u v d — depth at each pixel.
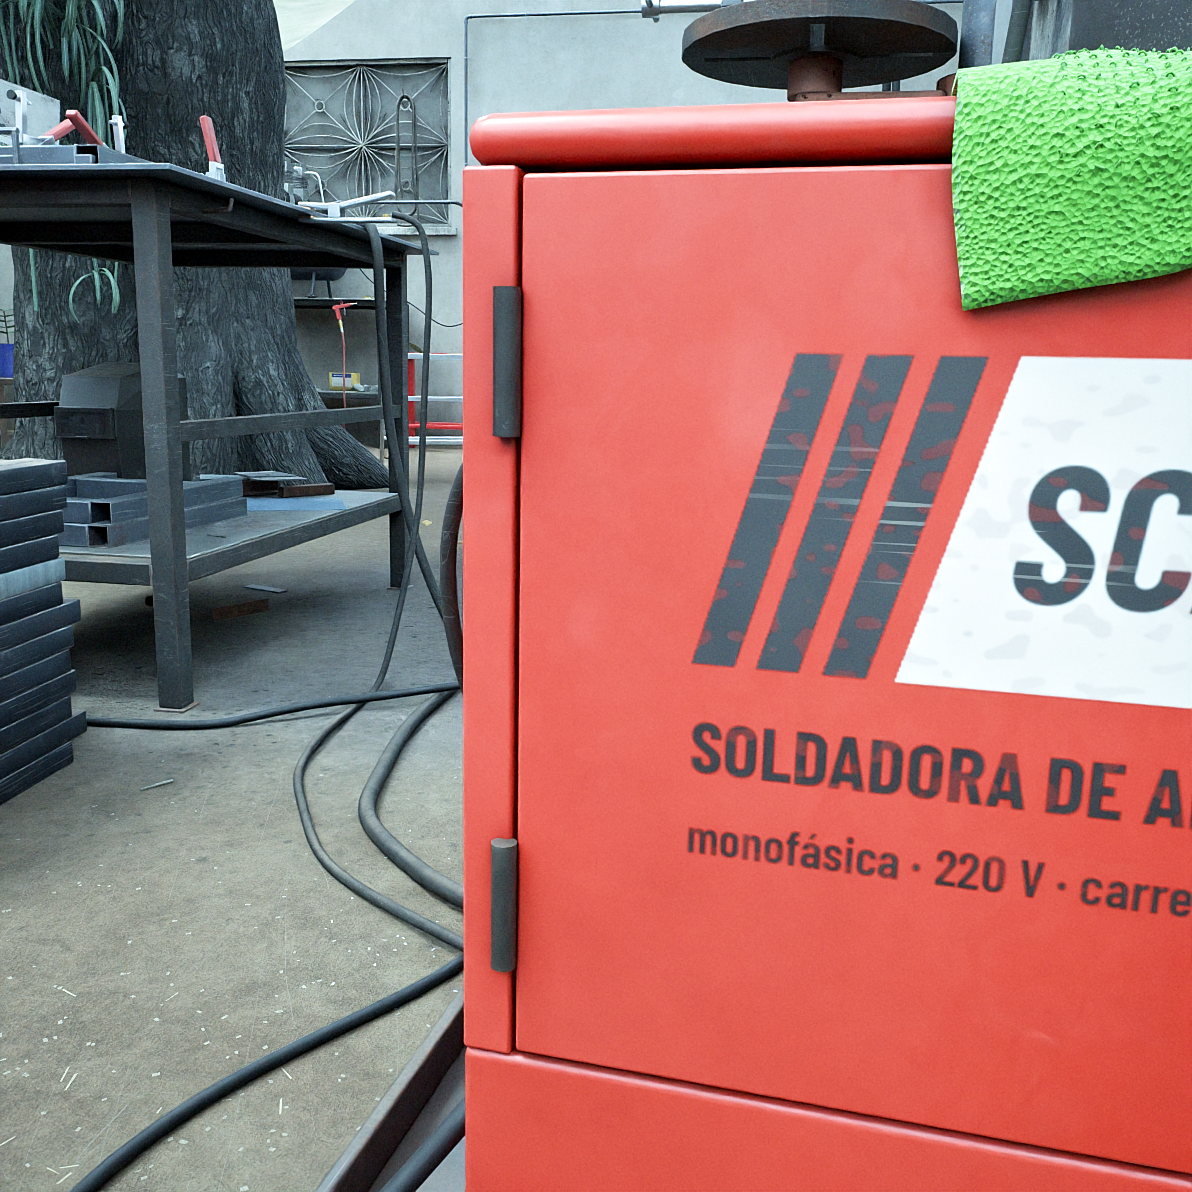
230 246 2.627
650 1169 0.431
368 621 2.452
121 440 2.329
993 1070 0.387
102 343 4.151
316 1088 0.874
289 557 3.226
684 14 7.039
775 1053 0.408
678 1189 0.429
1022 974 0.379
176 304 4.262
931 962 0.386
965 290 0.341
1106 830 0.363
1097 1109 0.380
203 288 4.294
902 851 0.382
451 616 0.662
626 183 0.366
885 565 0.366
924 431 0.355
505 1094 0.442
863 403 0.358
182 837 1.326
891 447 0.359
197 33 4.121
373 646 2.237
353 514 2.449
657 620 0.390
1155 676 0.350
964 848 0.376
